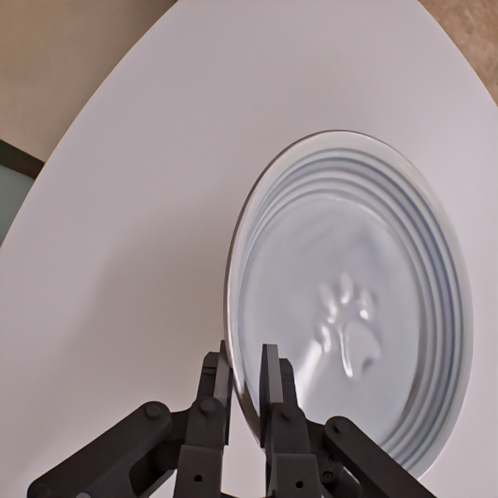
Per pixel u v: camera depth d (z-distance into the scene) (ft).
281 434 0.312
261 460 1.077
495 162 1.123
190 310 1.095
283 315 0.596
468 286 0.596
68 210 1.105
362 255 0.684
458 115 1.129
